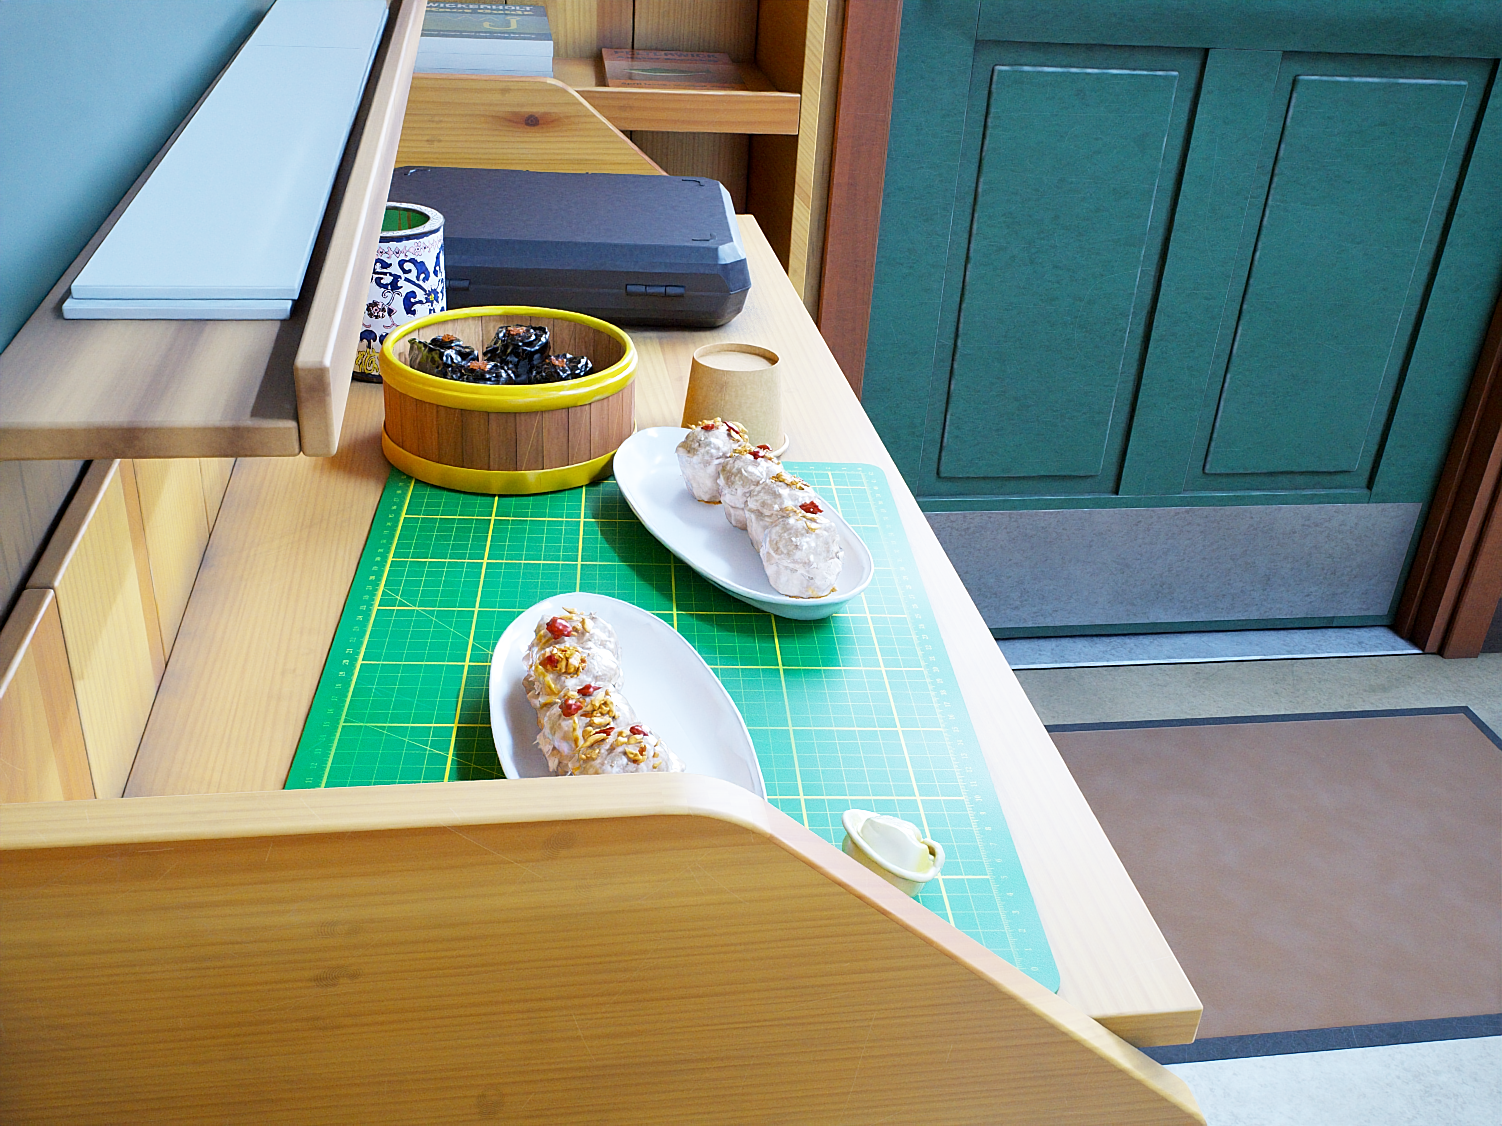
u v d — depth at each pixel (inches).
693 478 32.56
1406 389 83.55
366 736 25.04
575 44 63.94
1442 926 67.73
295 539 31.17
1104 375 80.26
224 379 17.42
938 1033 19.08
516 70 55.23
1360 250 78.98
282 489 33.17
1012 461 82.02
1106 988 21.00
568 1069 18.33
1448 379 83.67
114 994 16.60
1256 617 89.89
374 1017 17.39
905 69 70.20
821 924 17.80
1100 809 73.88
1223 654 88.00
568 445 33.25
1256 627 90.35
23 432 16.06
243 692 26.14
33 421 16.09
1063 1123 20.38
